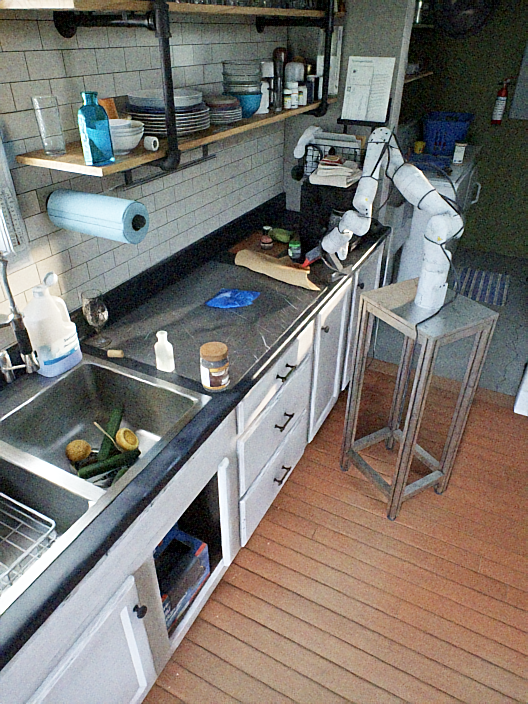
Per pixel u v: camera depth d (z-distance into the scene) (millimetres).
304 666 1677
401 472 1997
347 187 2152
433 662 1689
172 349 1619
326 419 2724
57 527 1261
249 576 1948
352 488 2320
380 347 3334
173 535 1680
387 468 2426
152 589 1333
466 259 4592
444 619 1812
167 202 1922
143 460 1206
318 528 2136
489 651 1720
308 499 2265
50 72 1338
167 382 1468
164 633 1476
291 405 1926
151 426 1566
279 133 2591
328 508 2223
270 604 1855
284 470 2072
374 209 2617
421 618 1814
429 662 1689
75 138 1465
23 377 1486
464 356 3249
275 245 2387
